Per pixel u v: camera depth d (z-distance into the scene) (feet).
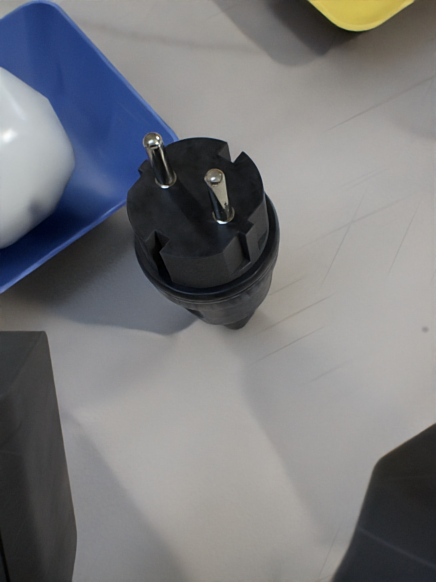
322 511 0.792
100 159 0.979
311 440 0.821
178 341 0.884
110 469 0.838
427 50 0.992
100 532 0.814
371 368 0.843
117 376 0.877
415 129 0.950
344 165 0.943
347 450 0.813
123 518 0.816
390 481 0.340
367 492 0.331
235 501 0.808
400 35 1.006
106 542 0.809
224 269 0.663
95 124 0.984
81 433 0.857
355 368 0.845
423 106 0.961
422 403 0.821
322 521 0.789
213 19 1.057
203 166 0.666
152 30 1.063
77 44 0.960
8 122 0.794
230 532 0.796
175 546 0.798
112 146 0.969
